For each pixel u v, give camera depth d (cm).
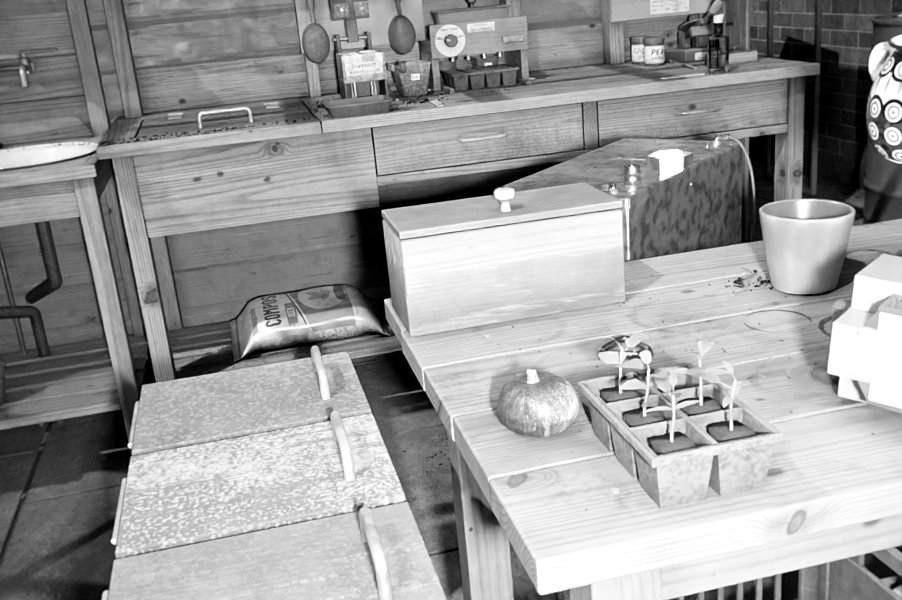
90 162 223.4
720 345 104.7
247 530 88.4
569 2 296.2
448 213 117.4
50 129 265.8
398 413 275.6
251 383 120.2
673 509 74.6
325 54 267.6
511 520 75.5
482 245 113.6
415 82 259.3
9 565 216.7
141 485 97.3
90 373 260.8
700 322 111.7
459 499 130.7
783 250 115.4
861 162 470.6
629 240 142.6
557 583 70.5
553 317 117.4
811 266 114.7
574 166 165.2
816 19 445.0
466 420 92.4
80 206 223.4
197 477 98.0
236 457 101.4
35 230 278.1
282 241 296.2
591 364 102.7
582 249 116.8
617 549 70.9
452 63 282.3
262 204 233.3
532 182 155.8
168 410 114.5
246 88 277.6
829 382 93.7
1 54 257.6
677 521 73.0
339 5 248.4
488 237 113.5
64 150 251.4
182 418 112.0
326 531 86.3
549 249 115.8
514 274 115.6
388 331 268.2
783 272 116.8
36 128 264.9
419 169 240.1
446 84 272.7
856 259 128.9
